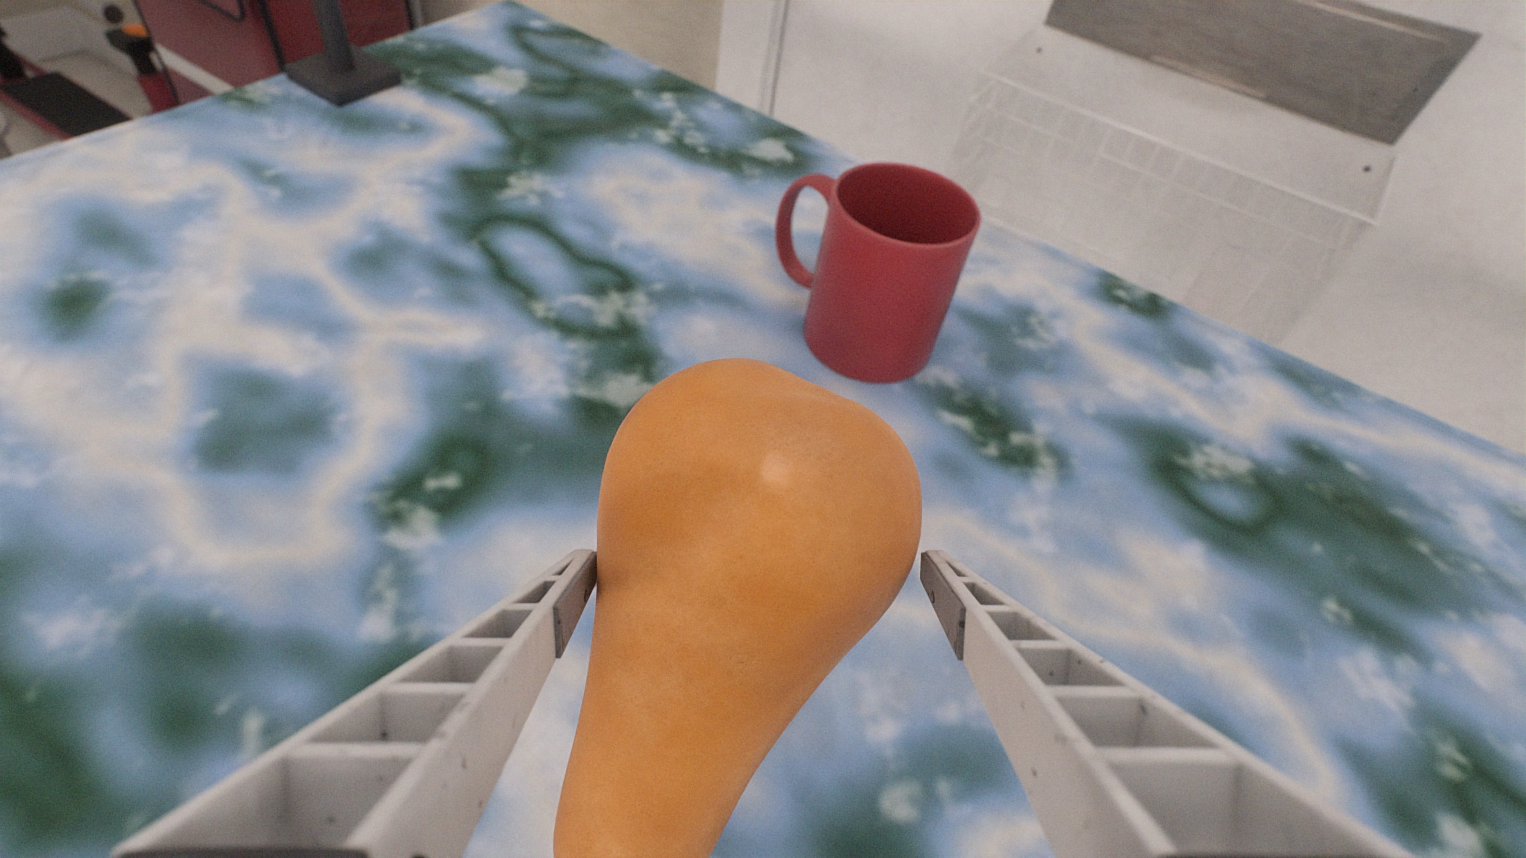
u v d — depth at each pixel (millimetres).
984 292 556
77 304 451
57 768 300
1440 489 481
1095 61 774
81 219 497
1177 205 807
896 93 905
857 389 479
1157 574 416
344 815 92
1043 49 792
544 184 579
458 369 452
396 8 1071
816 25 912
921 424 466
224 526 372
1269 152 738
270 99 610
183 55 1098
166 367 429
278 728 317
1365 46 656
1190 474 466
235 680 327
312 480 393
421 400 435
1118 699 106
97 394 412
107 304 453
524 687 124
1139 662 381
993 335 527
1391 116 672
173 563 357
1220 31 701
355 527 379
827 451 148
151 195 520
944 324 528
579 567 163
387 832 78
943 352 510
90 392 412
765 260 551
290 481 392
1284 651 394
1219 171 769
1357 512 461
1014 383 499
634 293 512
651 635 152
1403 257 728
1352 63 666
